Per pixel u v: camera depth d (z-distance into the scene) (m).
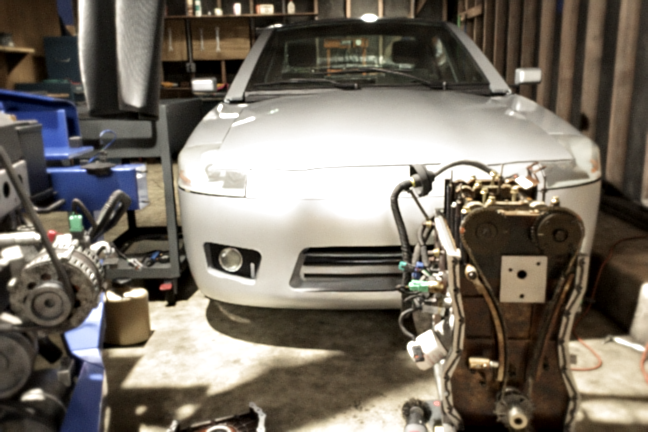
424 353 1.198
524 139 2.271
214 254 2.292
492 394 1.278
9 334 0.961
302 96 3.202
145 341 1.534
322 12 7.625
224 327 2.465
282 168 2.123
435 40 7.696
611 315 2.448
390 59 7.750
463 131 2.327
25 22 5.411
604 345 2.224
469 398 1.286
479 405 1.287
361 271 2.223
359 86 3.290
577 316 2.487
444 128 2.337
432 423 1.546
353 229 2.046
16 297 0.967
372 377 2.026
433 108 2.666
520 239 1.188
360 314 2.559
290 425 1.763
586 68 3.760
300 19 7.646
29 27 5.480
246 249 2.215
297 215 2.055
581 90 4.039
